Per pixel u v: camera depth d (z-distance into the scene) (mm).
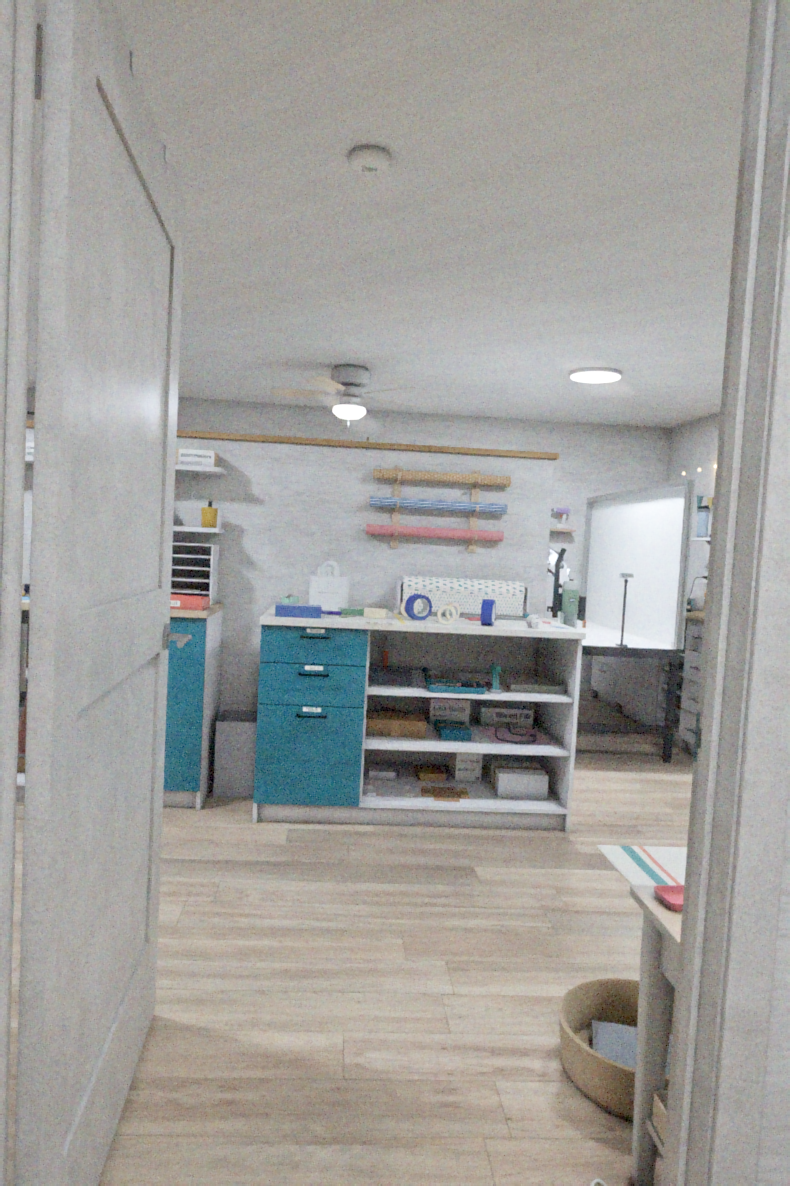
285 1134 1672
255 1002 2143
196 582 4060
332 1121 1716
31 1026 1117
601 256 3261
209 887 2834
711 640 1082
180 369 5900
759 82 1026
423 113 2261
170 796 3656
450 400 6558
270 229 3161
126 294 1436
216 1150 1618
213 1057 1907
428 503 4061
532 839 3482
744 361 1038
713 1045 1045
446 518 4135
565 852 3350
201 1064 1880
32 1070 1121
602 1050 1919
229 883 2876
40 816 1100
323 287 3841
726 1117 1034
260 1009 2113
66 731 1160
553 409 6718
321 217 3019
